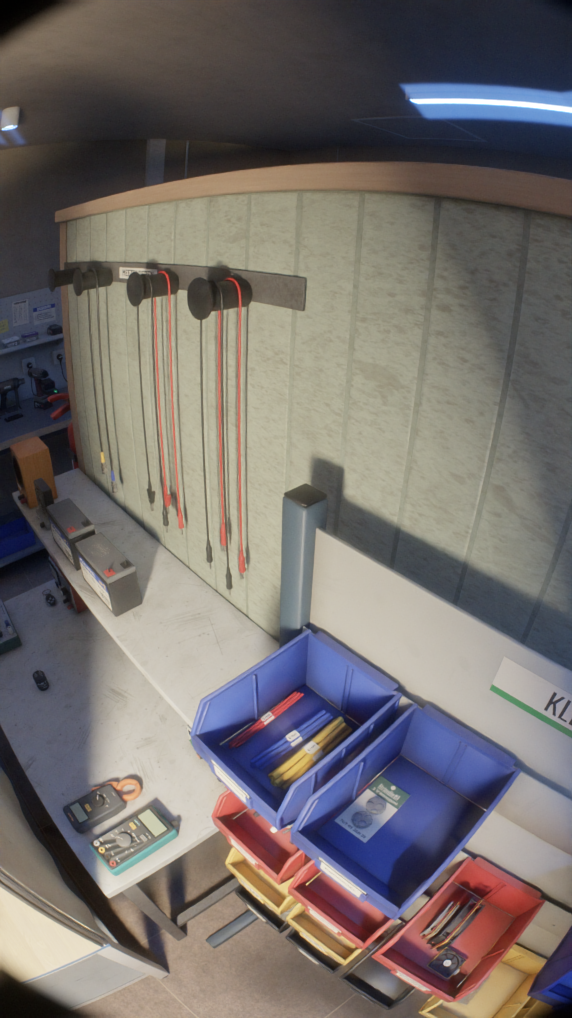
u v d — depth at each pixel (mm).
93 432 1259
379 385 573
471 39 846
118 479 1224
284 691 645
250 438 776
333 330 592
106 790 887
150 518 1151
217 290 615
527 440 465
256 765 543
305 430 685
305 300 605
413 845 469
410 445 572
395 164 431
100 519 1211
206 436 864
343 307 569
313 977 1057
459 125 1918
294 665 636
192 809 912
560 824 431
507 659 446
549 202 345
